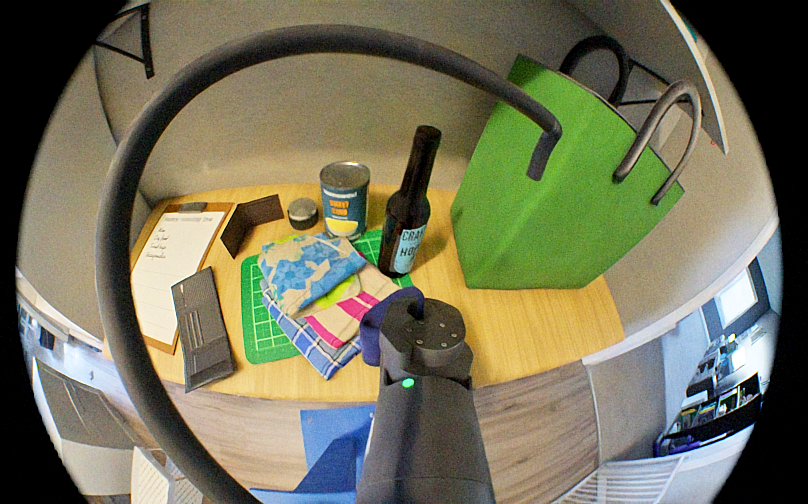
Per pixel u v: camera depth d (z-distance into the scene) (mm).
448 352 143
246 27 157
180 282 279
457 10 185
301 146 378
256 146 354
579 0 89
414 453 79
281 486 743
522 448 1005
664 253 736
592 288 450
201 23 110
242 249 351
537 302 398
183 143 287
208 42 148
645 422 1080
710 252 403
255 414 907
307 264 310
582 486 837
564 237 267
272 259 311
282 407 960
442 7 182
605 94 258
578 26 153
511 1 153
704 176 356
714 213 341
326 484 323
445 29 216
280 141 359
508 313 375
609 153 152
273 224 387
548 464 948
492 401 1142
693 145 90
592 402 1181
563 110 154
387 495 62
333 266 309
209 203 386
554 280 380
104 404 457
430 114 353
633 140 131
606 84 236
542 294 410
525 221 242
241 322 292
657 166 146
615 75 209
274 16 159
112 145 168
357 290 309
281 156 387
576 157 164
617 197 199
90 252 169
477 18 193
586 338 375
